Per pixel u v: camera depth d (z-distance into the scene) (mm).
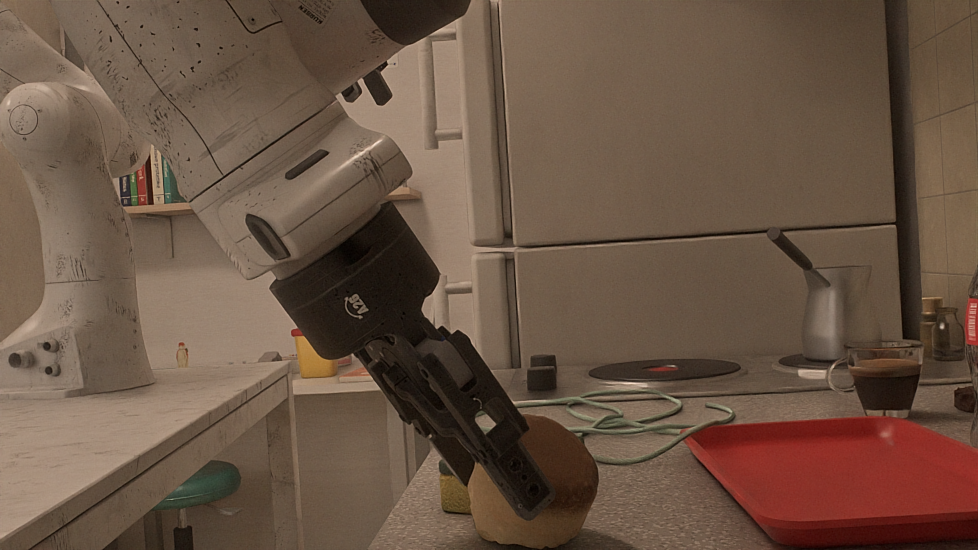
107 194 1189
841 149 1297
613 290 1323
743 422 823
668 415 880
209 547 3225
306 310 446
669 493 603
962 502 536
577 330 1328
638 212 1318
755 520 515
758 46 1301
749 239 1308
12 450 800
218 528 3221
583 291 1326
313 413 3188
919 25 1232
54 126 1107
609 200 1320
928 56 1209
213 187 421
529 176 1327
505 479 457
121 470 705
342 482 3187
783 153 1302
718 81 1306
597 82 1317
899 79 1341
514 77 1325
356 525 3187
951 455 614
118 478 698
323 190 381
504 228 1345
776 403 907
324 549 3197
